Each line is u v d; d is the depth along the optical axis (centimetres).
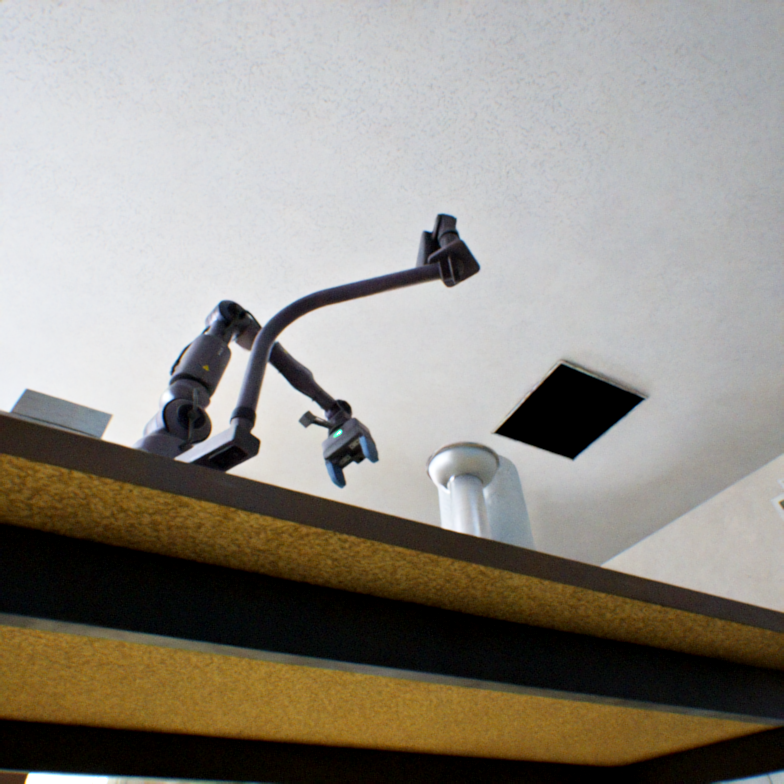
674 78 162.5
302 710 71.9
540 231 199.3
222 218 192.1
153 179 180.9
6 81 158.1
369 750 91.0
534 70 160.0
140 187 182.8
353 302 220.7
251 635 37.9
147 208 188.4
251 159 177.1
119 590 35.7
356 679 62.2
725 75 162.2
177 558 39.0
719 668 59.1
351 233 197.9
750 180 186.7
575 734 87.7
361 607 43.4
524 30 152.5
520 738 88.7
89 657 54.7
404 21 150.1
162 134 170.4
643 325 233.6
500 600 46.5
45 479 31.8
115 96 162.0
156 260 203.7
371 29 151.3
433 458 58.6
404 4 147.3
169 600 36.8
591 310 226.9
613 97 166.0
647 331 236.2
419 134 172.8
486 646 46.6
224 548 38.5
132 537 37.0
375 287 74.7
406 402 265.7
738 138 176.1
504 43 154.7
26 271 205.6
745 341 242.0
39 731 72.6
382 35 152.5
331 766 86.6
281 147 174.5
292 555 39.5
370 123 169.9
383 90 163.0
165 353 238.1
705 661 58.8
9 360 238.6
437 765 94.6
